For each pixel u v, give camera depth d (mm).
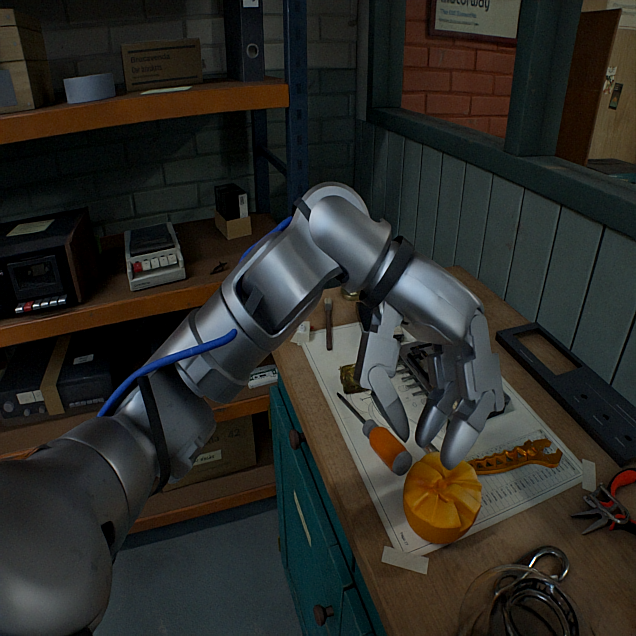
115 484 214
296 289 289
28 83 775
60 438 216
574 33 705
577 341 721
